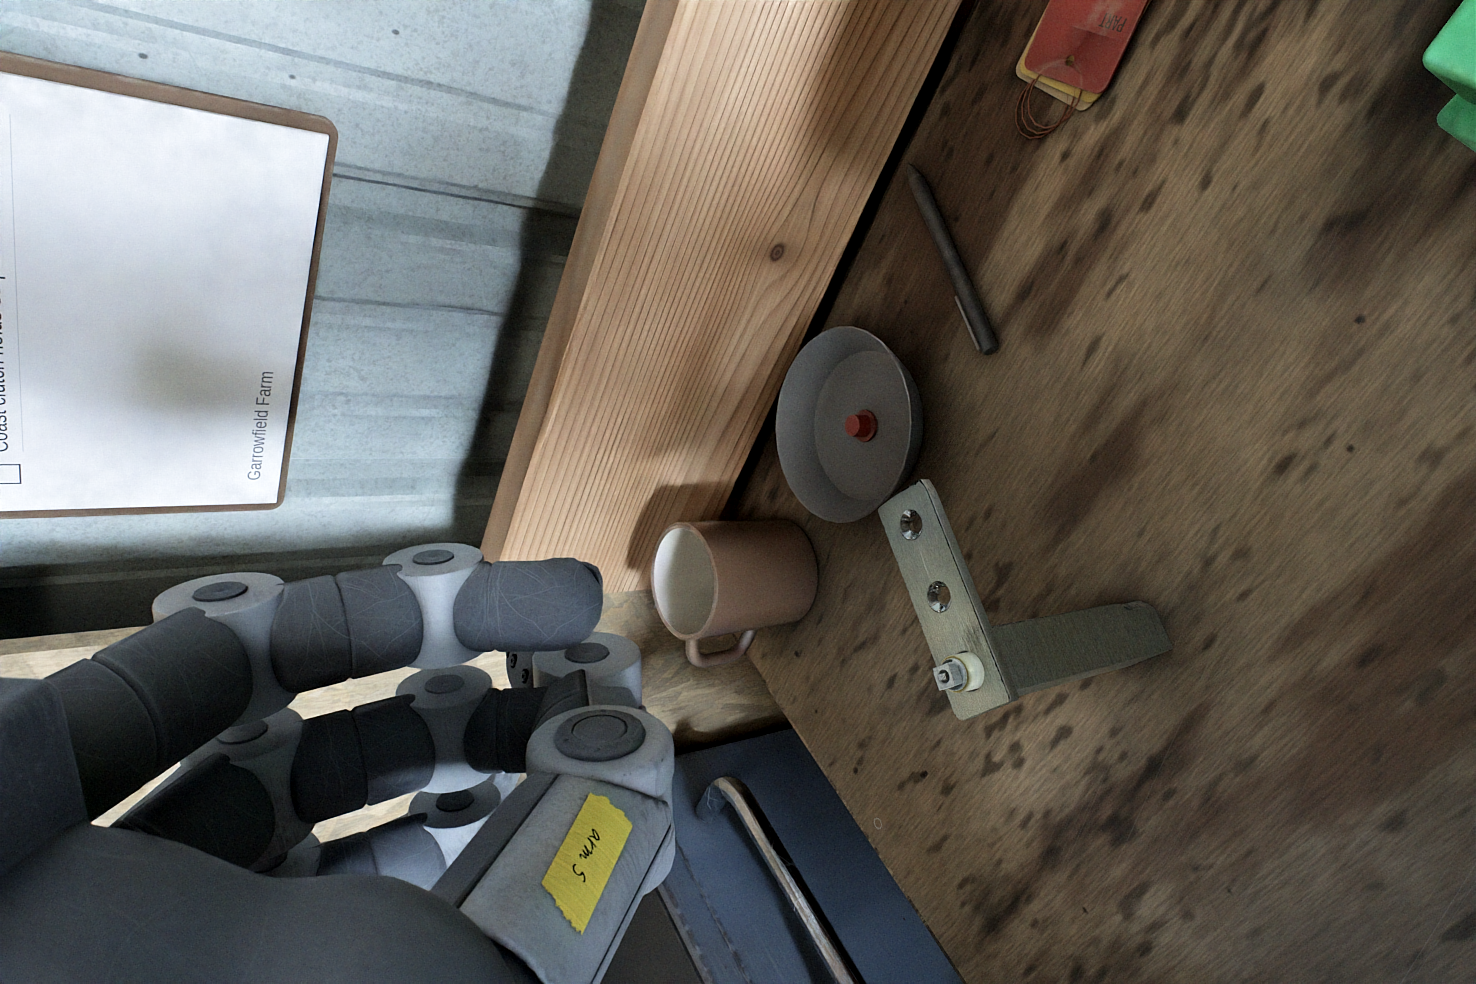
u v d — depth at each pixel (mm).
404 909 106
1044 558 528
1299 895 424
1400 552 388
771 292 626
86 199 383
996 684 385
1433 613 380
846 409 648
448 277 651
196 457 483
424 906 108
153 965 89
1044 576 528
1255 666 437
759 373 672
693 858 845
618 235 536
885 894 897
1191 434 458
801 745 1014
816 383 660
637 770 171
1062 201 511
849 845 928
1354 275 399
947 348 579
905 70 562
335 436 688
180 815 161
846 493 647
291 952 97
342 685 663
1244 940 444
